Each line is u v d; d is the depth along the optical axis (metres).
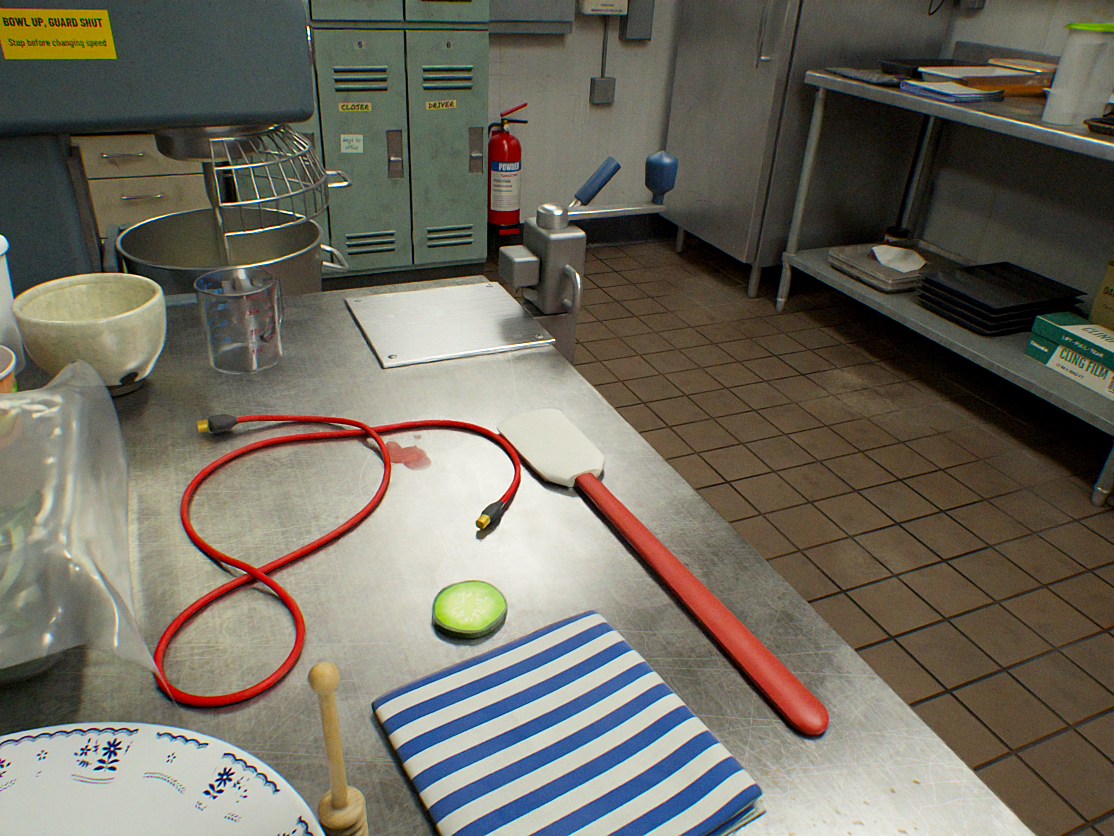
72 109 0.967
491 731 0.429
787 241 3.373
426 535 0.573
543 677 0.462
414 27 2.841
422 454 0.659
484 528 0.583
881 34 3.083
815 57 3.016
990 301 2.665
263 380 0.753
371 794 0.401
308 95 1.066
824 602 1.895
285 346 0.815
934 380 2.910
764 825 0.397
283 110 1.058
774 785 0.416
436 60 2.904
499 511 0.591
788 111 3.080
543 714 0.441
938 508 2.246
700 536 0.587
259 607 0.506
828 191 3.335
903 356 3.076
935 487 2.326
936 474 2.385
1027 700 1.674
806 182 3.115
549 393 0.758
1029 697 1.681
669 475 0.652
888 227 3.344
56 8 0.916
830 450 2.471
